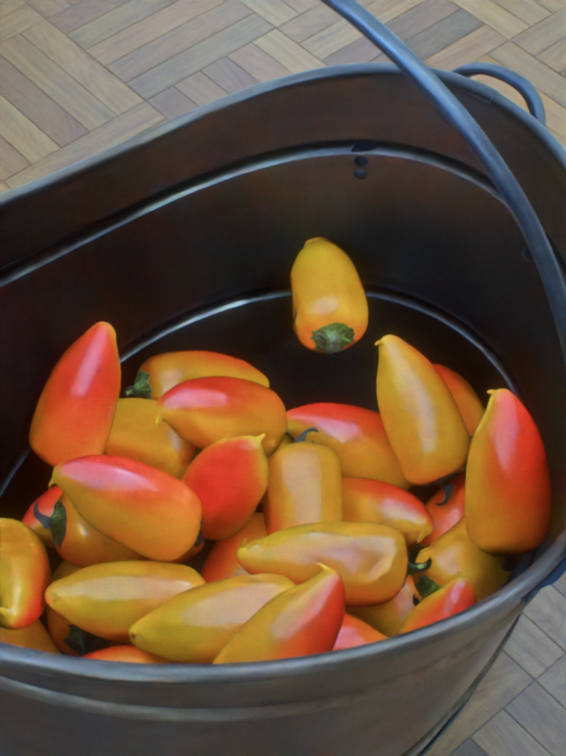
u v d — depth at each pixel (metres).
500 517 0.713
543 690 0.829
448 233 0.826
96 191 0.772
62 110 1.115
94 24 1.177
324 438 0.817
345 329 0.807
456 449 0.790
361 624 0.715
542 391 0.804
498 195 0.785
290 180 0.824
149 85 1.132
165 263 0.833
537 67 1.148
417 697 0.601
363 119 0.792
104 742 0.530
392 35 0.438
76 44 1.162
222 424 0.763
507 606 0.546
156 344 0.867
